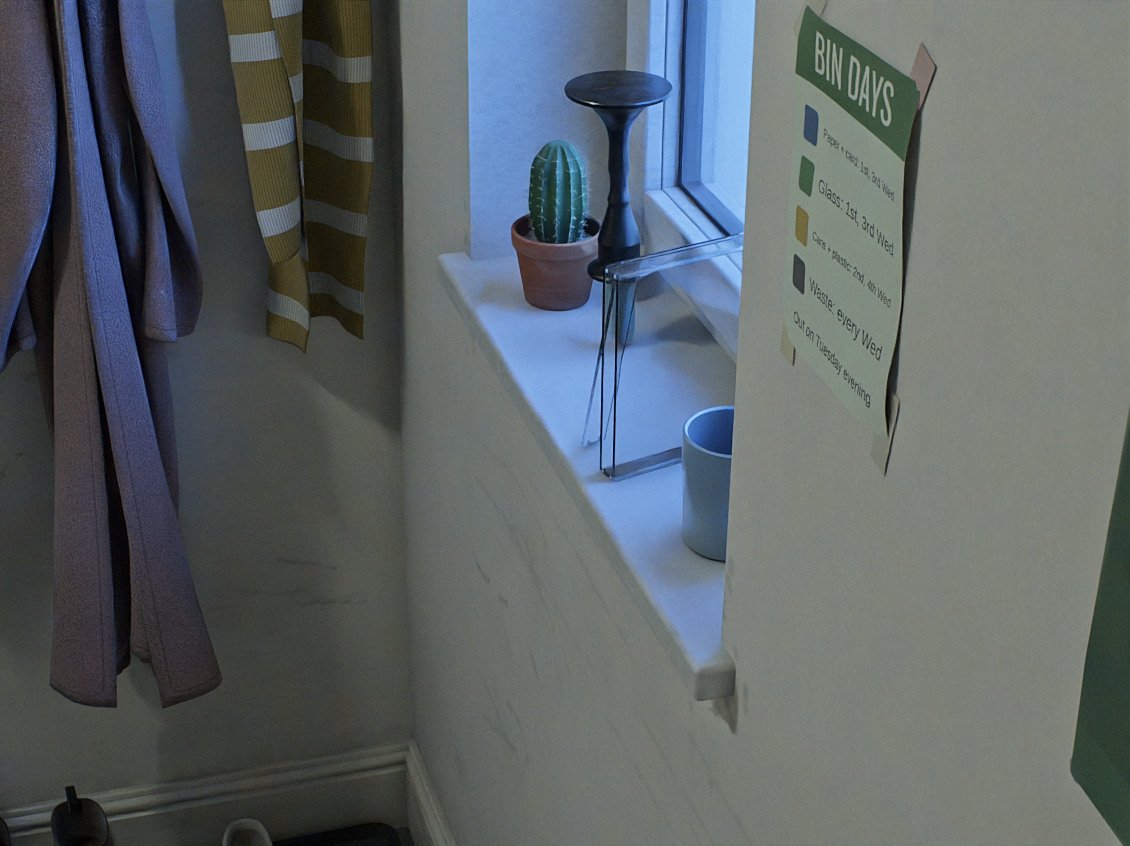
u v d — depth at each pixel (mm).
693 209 1868
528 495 1906
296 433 2453
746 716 1387
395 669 2670
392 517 2555
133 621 2313
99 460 2205
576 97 1691
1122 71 814
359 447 2491
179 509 2451
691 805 1540
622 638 1662
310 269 2347
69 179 2053
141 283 2193
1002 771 1013
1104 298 855
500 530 2041
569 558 1791
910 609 1098
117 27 2046
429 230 2171
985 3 918
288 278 2282
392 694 2688
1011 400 952
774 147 1195
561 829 1969
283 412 2433
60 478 2236
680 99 1877
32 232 2061
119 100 2076
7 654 2470
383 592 2605
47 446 2353
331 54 2172
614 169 1742
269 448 2451
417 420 2384
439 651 2458
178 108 2209
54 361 2184
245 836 2638
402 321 2389
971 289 976
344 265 2309
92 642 2311
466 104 1929
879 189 1052
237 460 2444
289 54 2089
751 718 1378
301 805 2707
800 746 1292
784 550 1273
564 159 1838
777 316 1229
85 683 2333
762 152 1214
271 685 2619
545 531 1862
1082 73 845
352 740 2704
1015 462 956
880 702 1156
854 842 1223
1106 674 887
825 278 1137
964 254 977
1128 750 878
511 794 2172
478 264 1993
